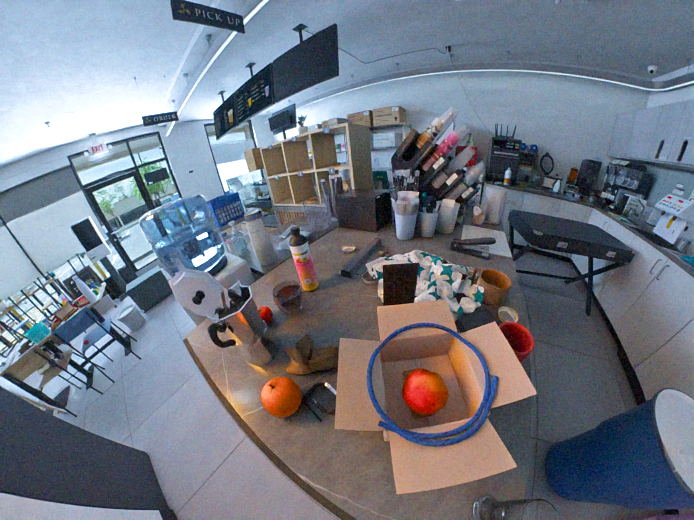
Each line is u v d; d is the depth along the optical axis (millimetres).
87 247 1661
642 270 725
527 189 1883
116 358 1263
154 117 1300
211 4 592
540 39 899
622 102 905
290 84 1508
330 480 205
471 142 2301
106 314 1931
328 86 2925
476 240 640
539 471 529
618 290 965
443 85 2196
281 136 4397
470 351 283
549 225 1194
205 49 1015
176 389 1091
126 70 767
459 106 2286
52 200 1104
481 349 276
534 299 1541
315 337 446
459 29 1128
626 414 290
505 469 125
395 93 2633
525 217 1351
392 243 811
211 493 576
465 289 504
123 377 1095
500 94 1858
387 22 1145
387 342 313
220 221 1621
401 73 2157
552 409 757
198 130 2899
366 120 2836
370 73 2472
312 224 1149
